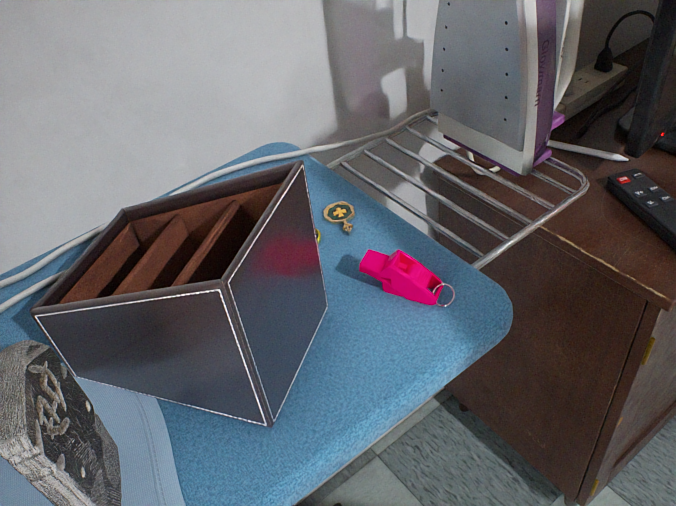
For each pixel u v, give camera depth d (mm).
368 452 1284
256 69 650
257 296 324
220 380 353
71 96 545
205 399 376
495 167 853
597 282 757
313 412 387
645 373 815
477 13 488
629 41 1110
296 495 361
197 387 369
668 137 851
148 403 403
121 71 561
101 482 331
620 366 800
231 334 314
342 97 746
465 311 434
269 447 372
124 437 386
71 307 352
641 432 1073
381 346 419
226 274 291
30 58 508
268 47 645
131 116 589
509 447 1259
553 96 549
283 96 690
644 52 1062
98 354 382
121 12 535
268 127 698
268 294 337
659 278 684
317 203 542
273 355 358
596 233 747
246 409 367
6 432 264
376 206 531
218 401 372
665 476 1181
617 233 744
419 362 406
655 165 832
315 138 752
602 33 1039
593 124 919
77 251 529
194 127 638
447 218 954
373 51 739
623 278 699
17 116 525
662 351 845
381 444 1294
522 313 918
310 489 368
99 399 410
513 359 1002
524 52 474
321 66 702
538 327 903
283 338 369
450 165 882
